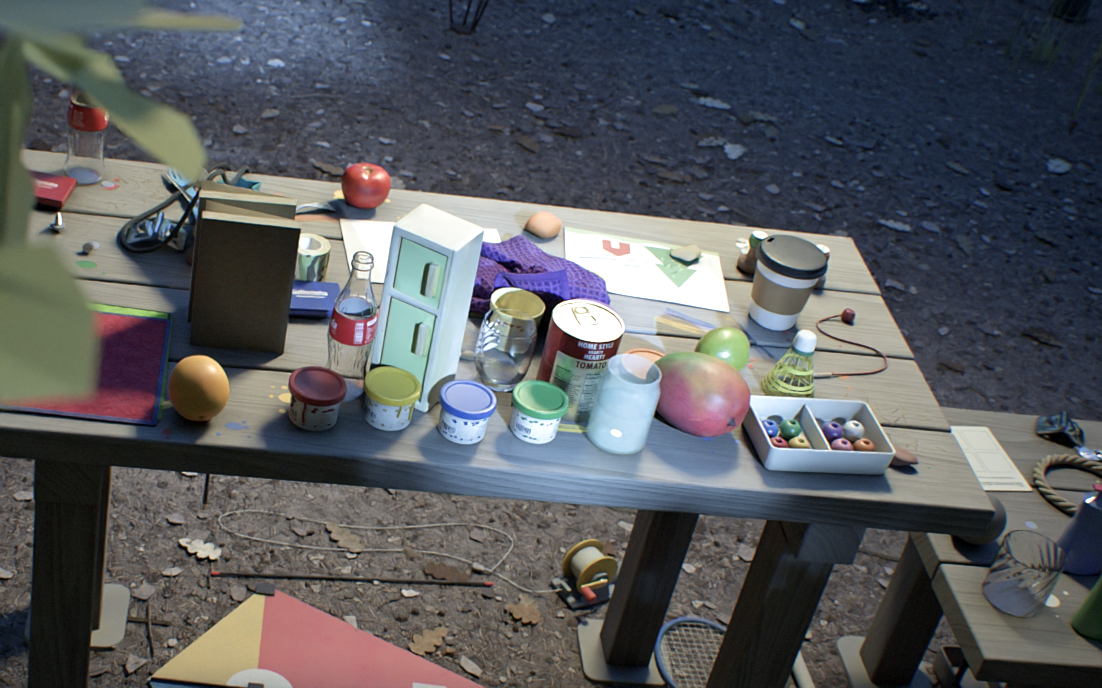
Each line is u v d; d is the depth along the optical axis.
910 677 2.721
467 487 1.818
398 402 1.801
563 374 1.867
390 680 2.562
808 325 2.151
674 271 2.206
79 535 1.893
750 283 2.216
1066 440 2.530
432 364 1.829
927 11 5.303
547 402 1.842
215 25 0.589
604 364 1.860
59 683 2.026
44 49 0.534
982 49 5.100
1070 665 2.114
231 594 2.662
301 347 1.934
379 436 1.820
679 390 1.868
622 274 2.177
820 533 1.913
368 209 2.218
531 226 2.214
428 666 2.599
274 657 2.563
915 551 2.605
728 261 2.255
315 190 2.237
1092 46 5.267
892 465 1.926
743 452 1.901
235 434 1.784
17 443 1.746
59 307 0.337
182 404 1.756
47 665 2.008
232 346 1.907
